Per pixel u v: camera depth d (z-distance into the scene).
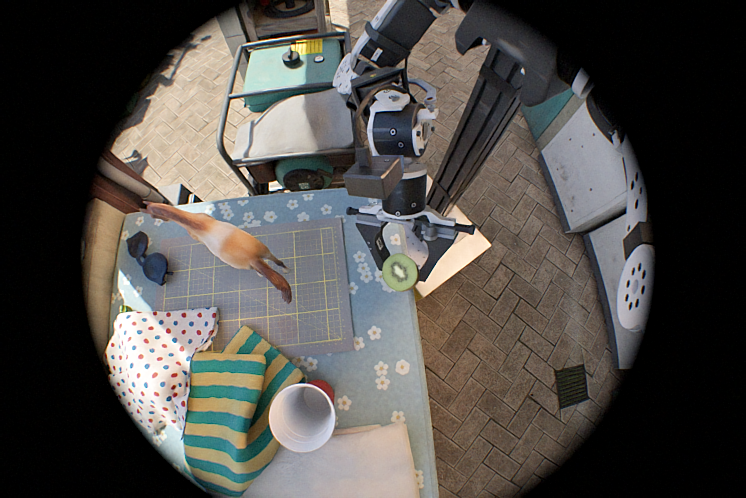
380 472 0.328
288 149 0.944
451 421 1.120
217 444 0.318
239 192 1.470
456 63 1.832
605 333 1.230
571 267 1.343
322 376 0.388
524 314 1.267
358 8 2.088
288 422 0.303
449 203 0.621
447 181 0.544
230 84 0.928
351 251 0.449
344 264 0.439
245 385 0.339
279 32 1.187
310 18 1.155
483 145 0.403
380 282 0.433
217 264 0.438
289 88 0.920
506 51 0.248
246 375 0.348
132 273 0.434
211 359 0.353
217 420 0.329
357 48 0.358
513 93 0.298
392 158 0.231
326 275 0.433
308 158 1.065
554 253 1.367
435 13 2.084
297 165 1.073
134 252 0.429
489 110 0.348
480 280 1.321
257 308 0.416
